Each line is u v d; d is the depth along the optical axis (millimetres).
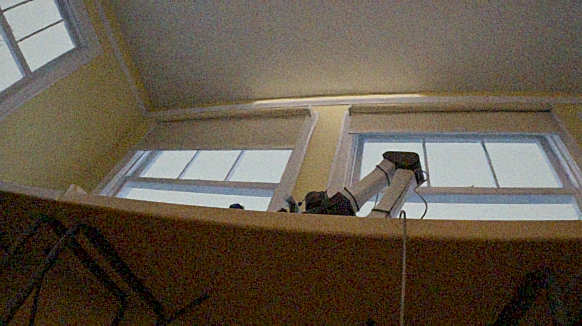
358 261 533
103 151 2297
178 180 1916
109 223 734
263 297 726
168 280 842
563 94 1658
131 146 2311
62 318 1151
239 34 2169
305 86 2286
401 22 1803
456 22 1690
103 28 2220
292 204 1023
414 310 591
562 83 1649
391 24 1831
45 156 1817
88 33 2078
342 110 2046
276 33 2092
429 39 1811
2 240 1406
